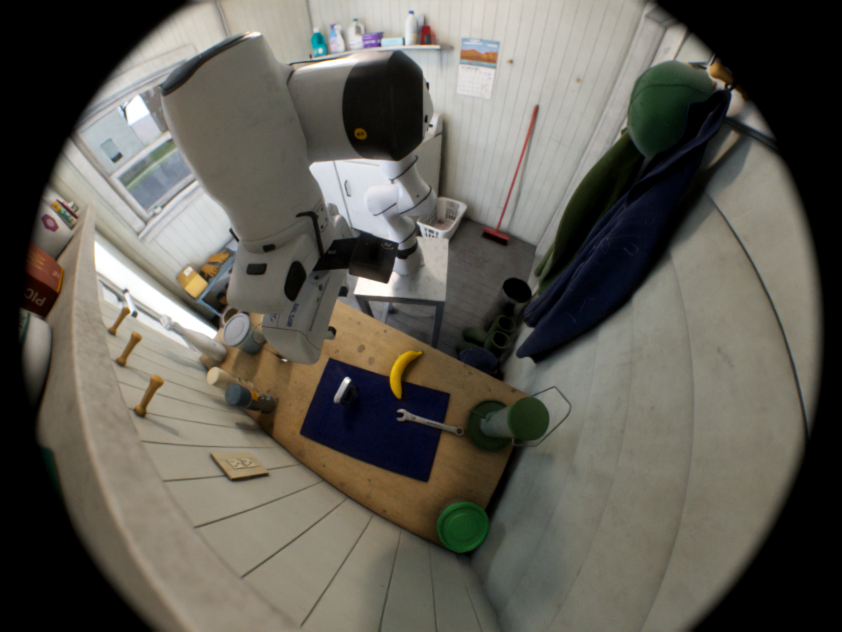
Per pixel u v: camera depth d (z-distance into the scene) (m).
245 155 0.091
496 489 0.569
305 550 0.231
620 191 0.427
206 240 1.405
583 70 0.741
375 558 0.298
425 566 0.335
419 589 0.253
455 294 1.870
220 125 0.070
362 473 0.537
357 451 0.559
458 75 1.126
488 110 1.284
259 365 0.662
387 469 0.540
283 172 0.117
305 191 0.145
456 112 1.400
